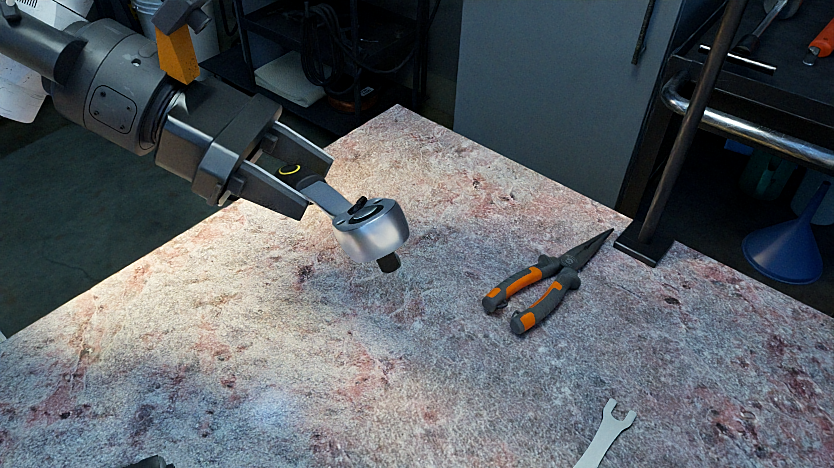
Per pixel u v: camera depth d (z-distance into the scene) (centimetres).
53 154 213.9
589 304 75.8
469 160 96.1
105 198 198.2
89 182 203.6
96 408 64.0
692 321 74.3
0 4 41.9
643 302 76.2
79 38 45.9
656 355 70.6
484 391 66.6
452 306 75.0
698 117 68.3
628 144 143.5
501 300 73.4
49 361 67.9
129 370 67.4
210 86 51.4
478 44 154.1
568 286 75.7
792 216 132.6
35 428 62.2
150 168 209.7
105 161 211.8
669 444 62.7
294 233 83.4
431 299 75.7
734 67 104.5
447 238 83.5
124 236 186.0
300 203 49.1
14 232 186.0
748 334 73.1
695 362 70.0
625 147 144.4
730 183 140.3
